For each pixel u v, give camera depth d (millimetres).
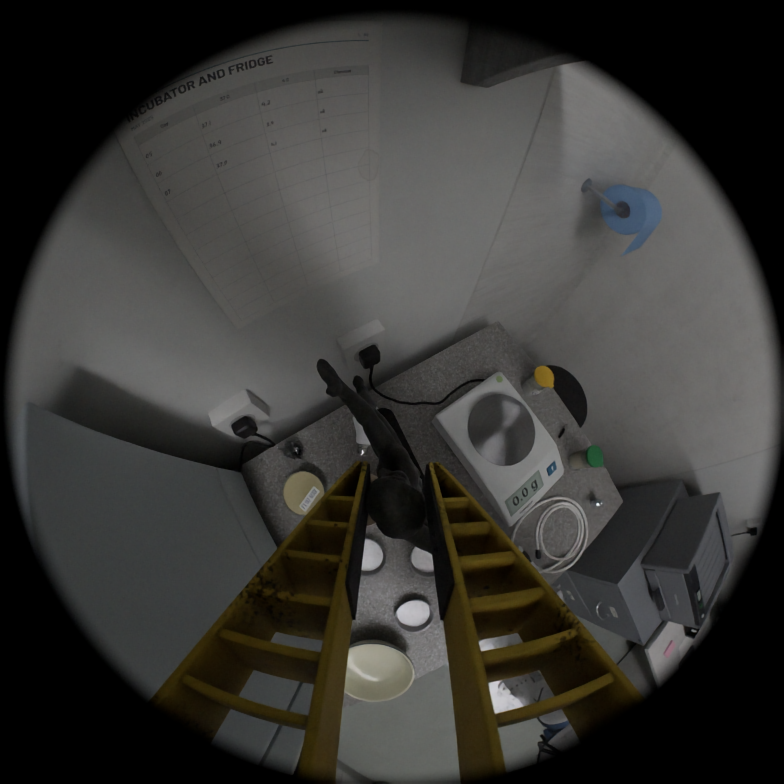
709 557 408
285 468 526
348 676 351
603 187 400
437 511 77
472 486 529
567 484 533
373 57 93
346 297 369
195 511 282
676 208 380
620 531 838
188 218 147
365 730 793
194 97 65
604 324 919
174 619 137
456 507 82
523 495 479
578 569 844
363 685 343
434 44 90
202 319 247
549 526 498
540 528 494
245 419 408
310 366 469
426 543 125
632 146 271
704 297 445
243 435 417
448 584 52
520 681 404
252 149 131
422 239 343
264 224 200
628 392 944
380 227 287
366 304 410
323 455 540
